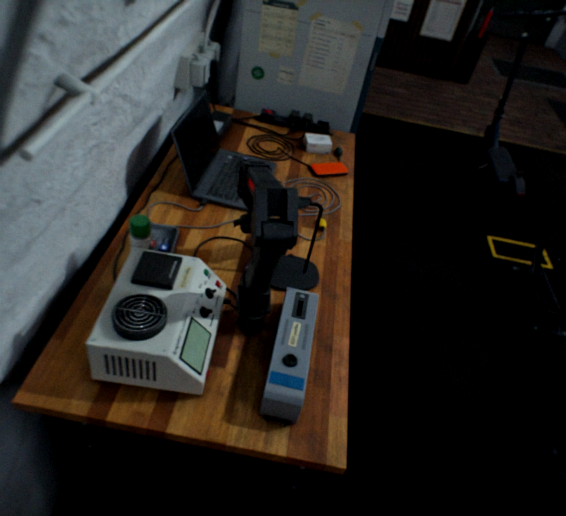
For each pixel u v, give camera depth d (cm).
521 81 563.8
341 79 209.0
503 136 441.8
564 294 285.6
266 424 103.5
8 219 85.4
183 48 176.4
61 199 108.6
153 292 108.2
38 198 96.4
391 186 345.2
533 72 595.3
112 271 129.0
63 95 86.5
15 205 85.3
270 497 117.8
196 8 172.1
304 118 201.7
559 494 192.4
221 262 138.2
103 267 129.5
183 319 104.7
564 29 677.3
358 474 184.8
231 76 325.1
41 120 80.4
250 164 110.2
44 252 112.7
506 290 279.8
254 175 103.3
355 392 211.8
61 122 70.4
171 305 106.2
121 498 130.3
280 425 103.8
